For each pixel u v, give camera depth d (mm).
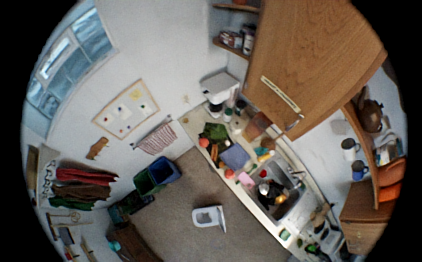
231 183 844
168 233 1314
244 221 1424
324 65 146
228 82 812
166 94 751
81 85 226
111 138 628
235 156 922
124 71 397
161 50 452
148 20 254
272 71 311
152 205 1500
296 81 258
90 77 253
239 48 464
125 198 1491
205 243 1269
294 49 190
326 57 125
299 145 745
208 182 1686
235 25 496
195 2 274
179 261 1069
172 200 1558
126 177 1149
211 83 806
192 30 444
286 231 624
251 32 311
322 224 542
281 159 901
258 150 941
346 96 138
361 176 172
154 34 343
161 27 330
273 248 1143
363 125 144
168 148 1405
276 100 383
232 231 1359
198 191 1629
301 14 87
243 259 1100
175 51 514
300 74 231
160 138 996
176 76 681
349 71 87
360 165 203
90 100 330
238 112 1031
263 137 994
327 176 563
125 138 750
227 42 454
